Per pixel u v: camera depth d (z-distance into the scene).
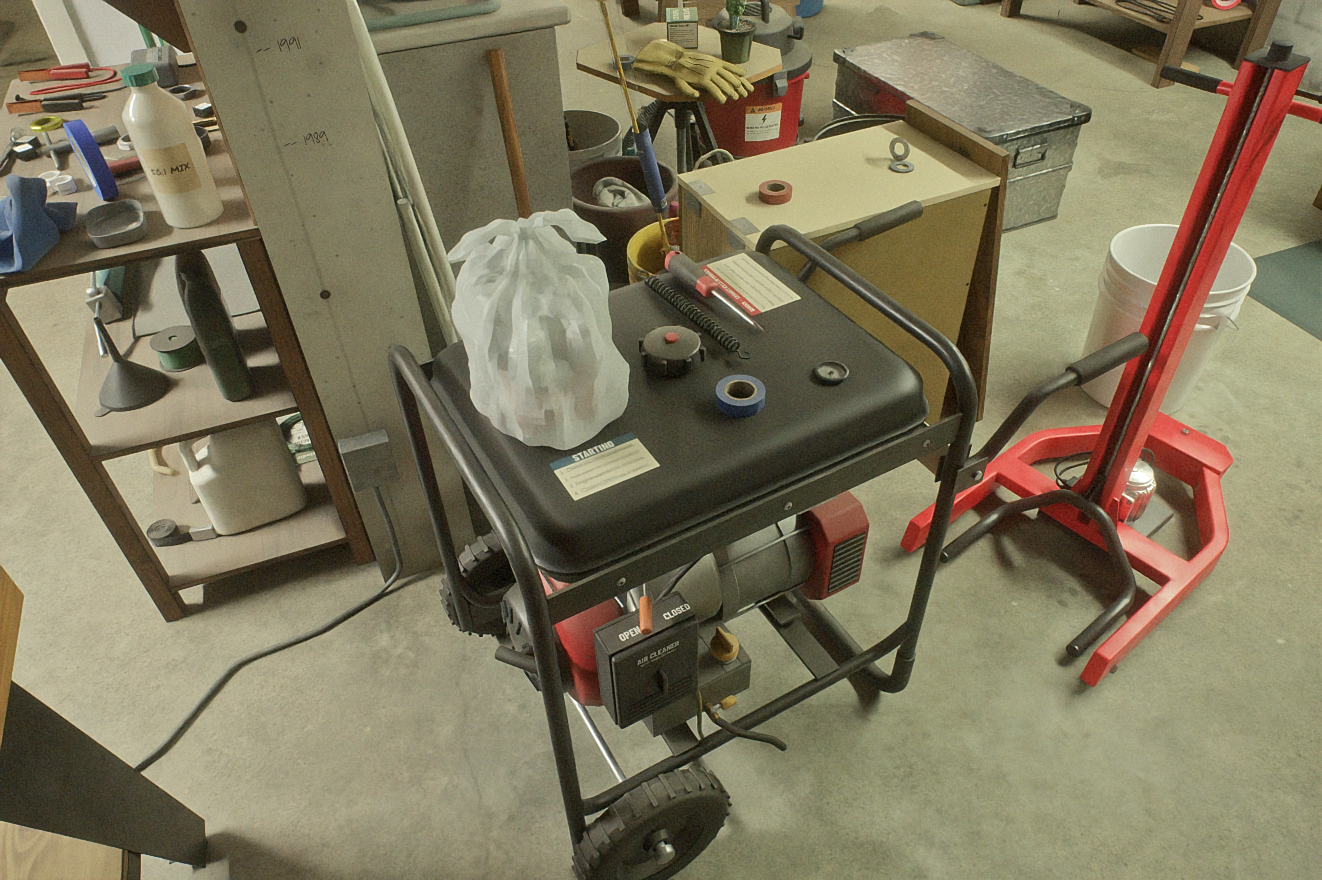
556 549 1.028
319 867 1.488
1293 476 2.080
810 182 1.781
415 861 1.490
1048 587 1.866
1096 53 4.031
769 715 1.477
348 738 1.658
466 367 1.230
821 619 1.791
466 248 0.992
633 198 2.394
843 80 3.184
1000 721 1.647
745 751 1.617
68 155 1.638
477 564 1.654
